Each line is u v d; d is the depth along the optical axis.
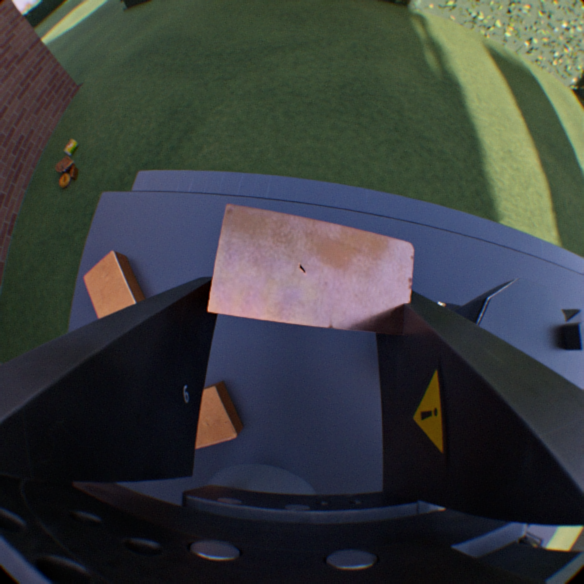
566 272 0.244
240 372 0.240
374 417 0.229
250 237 0.060
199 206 0.269
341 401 0.233
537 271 0.246
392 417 0.068
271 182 0.274
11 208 1.241
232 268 0.059
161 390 0.058
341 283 0.064
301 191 0.271
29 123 1.151
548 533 0.159
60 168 1.306
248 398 0.236
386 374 0.079
